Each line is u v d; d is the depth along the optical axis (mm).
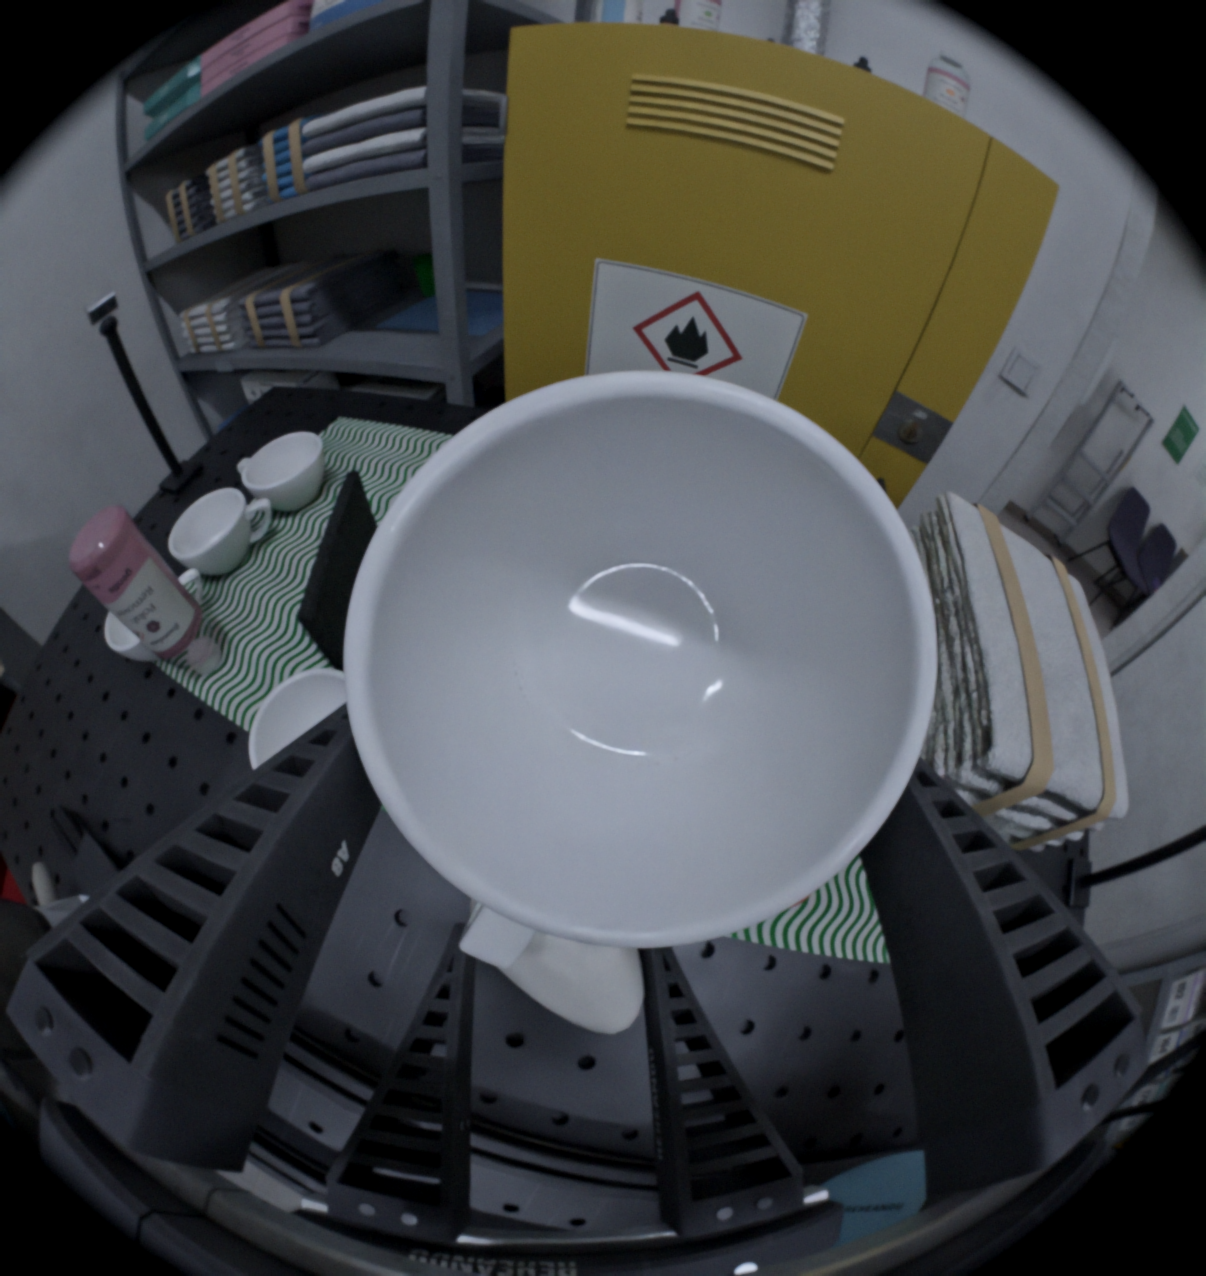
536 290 493
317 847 62
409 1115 66
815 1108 197
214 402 999
